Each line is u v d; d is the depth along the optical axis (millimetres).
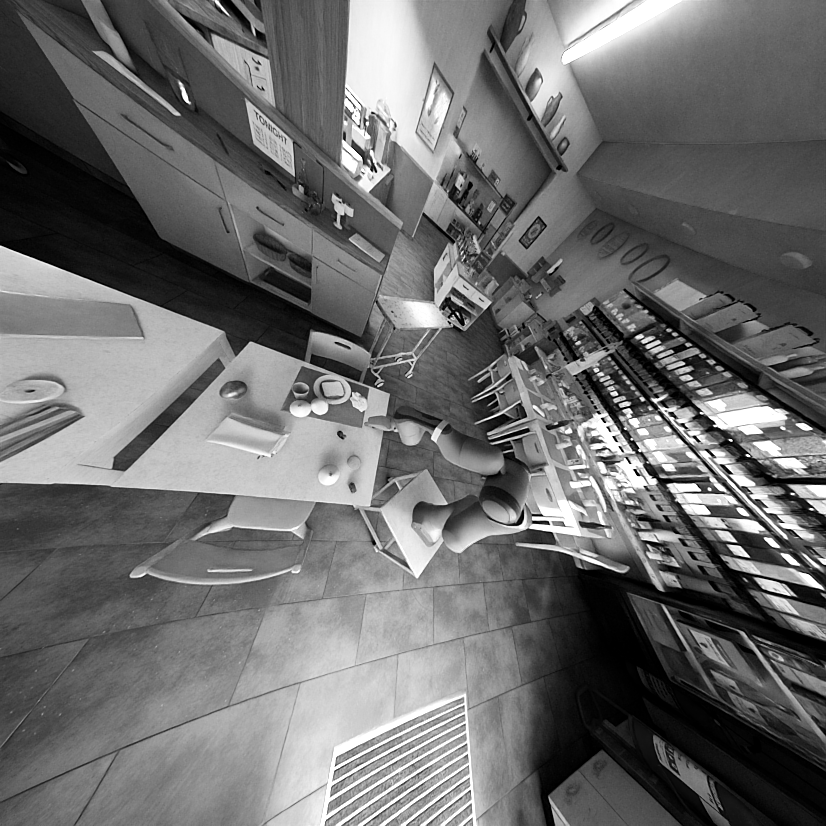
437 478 1940
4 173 1364
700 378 2041
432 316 1659
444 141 3760
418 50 3161
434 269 4603
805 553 1675
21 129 1500
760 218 1846
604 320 2941
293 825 844
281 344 1744
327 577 1179
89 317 658
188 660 860
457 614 1458
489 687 1362
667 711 1902
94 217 1482
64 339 616
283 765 874
